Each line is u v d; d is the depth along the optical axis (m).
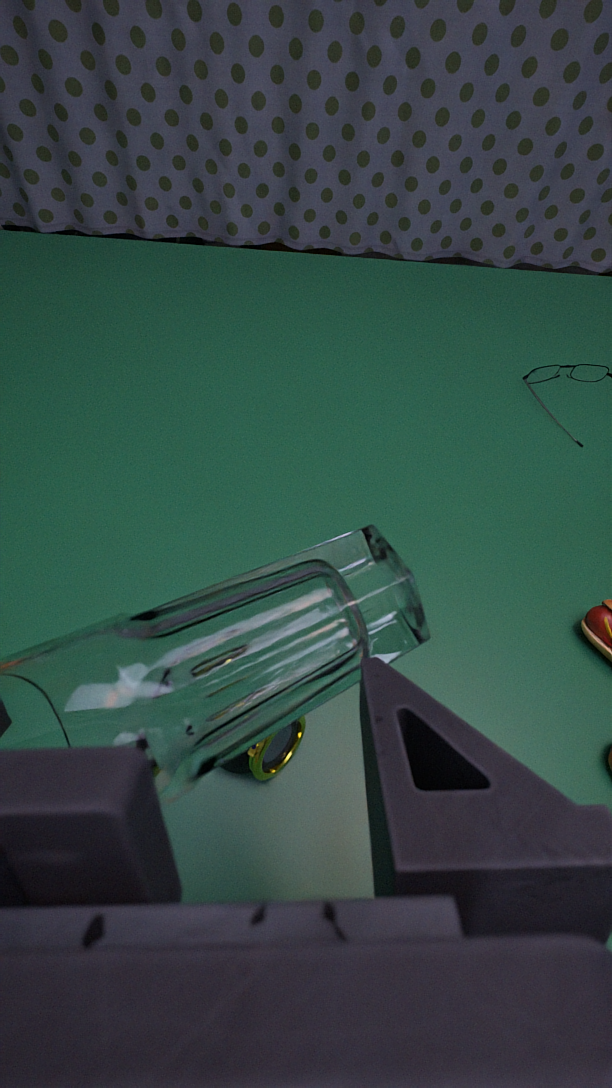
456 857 0.059
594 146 0.704
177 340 0.626
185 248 0.813
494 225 0.793
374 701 0.086
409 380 0.594
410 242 0.810
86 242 0.808
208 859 0.274
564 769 0.314
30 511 0.430
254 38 0.630
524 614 0.388
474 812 0.064
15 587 0.380
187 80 0.672
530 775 0.069
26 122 0.714
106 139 0.735
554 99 0.657
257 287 0.734
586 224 0.791
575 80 0.638
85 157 0.743
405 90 0.669
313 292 0.733
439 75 0.647
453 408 0.562
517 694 0.345
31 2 0.608
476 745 0.075
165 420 0.521
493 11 0.596
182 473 0.471
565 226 0.786
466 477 0.488
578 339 0.682
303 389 0.570
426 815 0.064
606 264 0.826
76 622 0.363
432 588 0.400
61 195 0.797
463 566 0.416
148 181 0.766
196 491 0.456
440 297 0.744
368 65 0.641
